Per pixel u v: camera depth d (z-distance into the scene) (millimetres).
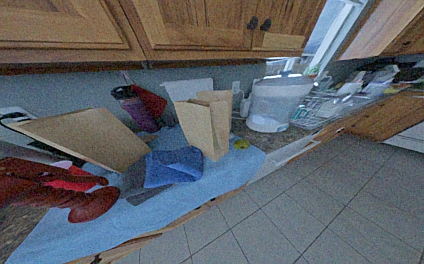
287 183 1029
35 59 205
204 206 616
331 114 537
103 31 207
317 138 756
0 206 139
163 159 302
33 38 181
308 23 392
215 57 343
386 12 774
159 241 727
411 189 895
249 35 327
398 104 1177
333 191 930
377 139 1454
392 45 823
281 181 1053
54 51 208
